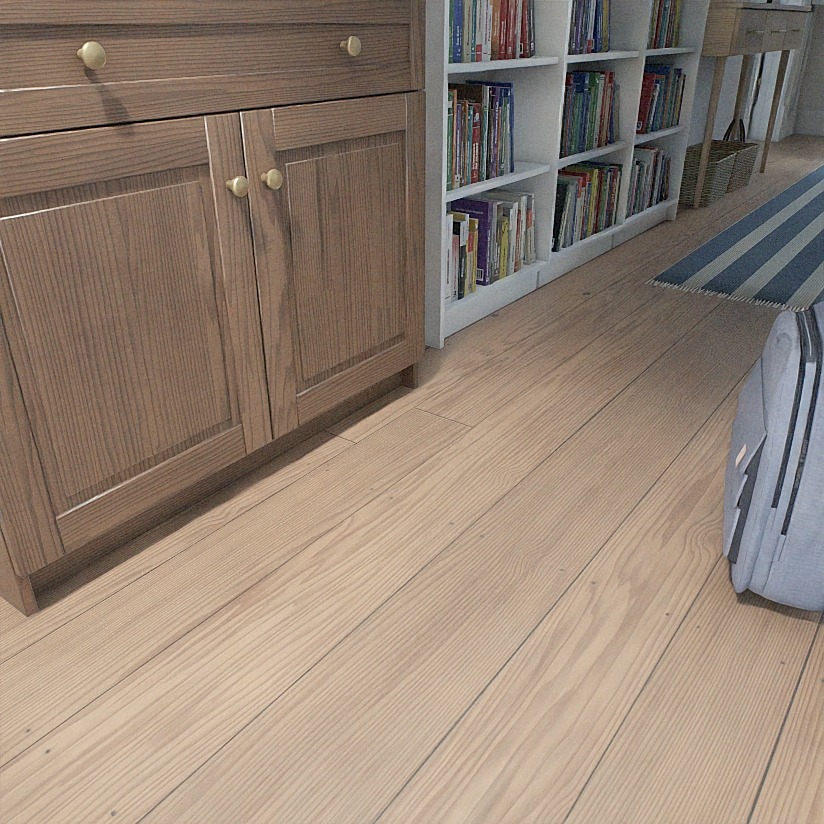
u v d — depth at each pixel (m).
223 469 1.374
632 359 1.914
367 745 0.893
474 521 1.294
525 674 0.990
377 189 1.426
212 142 1.095
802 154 4.867
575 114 2.333
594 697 0.956
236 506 1.335
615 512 1.316
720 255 2.743
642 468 1.446
